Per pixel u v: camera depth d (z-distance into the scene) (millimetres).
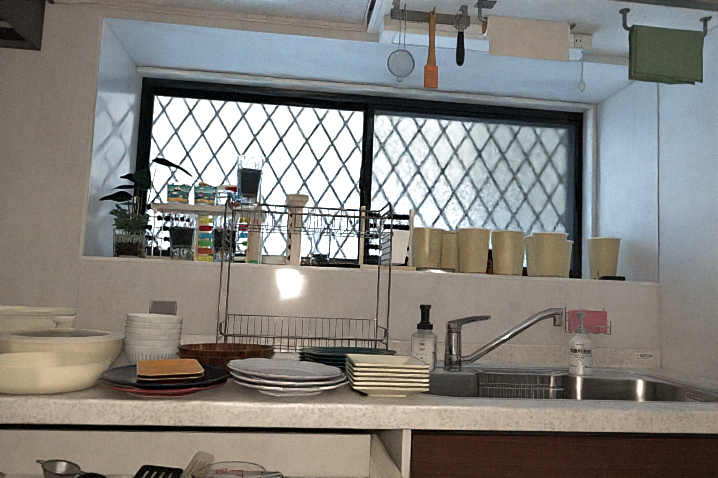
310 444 1222
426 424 1034
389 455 1094
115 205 1882
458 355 1565
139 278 1623
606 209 2128
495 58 1843
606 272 1956
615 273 1966
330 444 1226
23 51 1636
